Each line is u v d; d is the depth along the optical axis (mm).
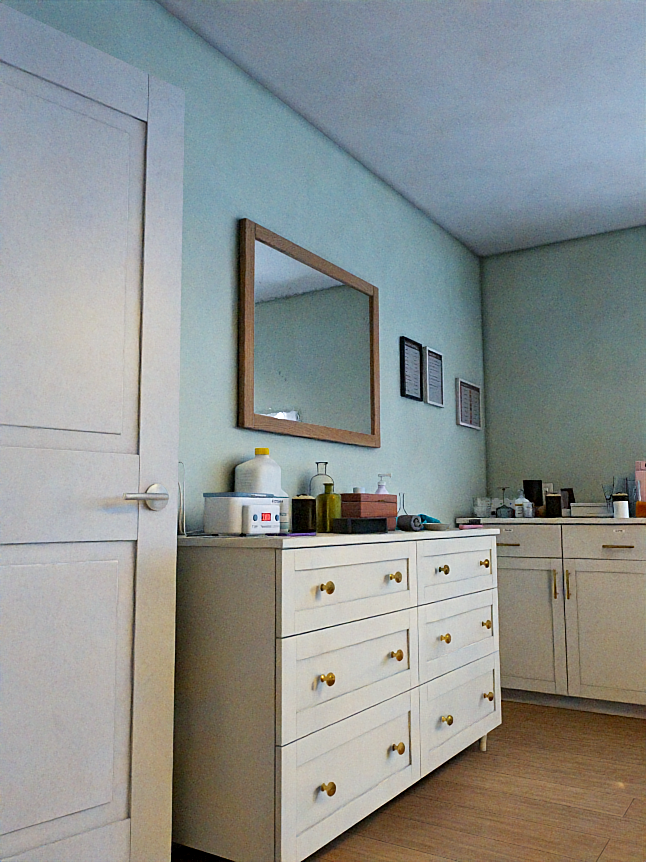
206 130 2374
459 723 2600
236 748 1792
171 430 1834
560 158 3201
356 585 2072
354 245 3142
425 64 2530
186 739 1879
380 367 3267
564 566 3537
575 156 3183
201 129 2353
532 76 2602
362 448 3086
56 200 1671
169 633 1782
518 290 4282
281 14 2275
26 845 1513
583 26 2336
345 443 2973
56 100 1698
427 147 3100
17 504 1549
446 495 3780
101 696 1649
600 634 3428
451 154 3161
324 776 1878
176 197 1904
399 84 2647
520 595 3645
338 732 1931
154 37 2200
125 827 1660
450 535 2592
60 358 1647
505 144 3078
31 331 1605
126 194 1802
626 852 2024
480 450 4224
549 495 3637
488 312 4369
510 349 4275
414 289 3619
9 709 1506
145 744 1712
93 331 1709
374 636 2122
